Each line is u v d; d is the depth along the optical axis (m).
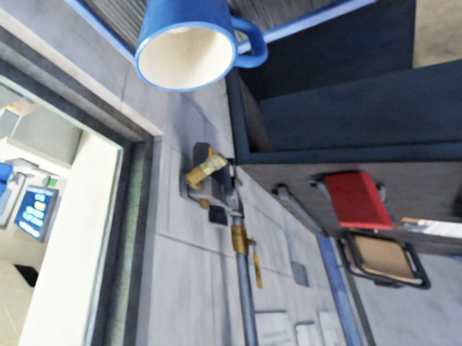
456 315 1.989
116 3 0.234
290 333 0.668
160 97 0.513
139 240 0.373
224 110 0.838
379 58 0.891
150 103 0.474
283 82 1.140
